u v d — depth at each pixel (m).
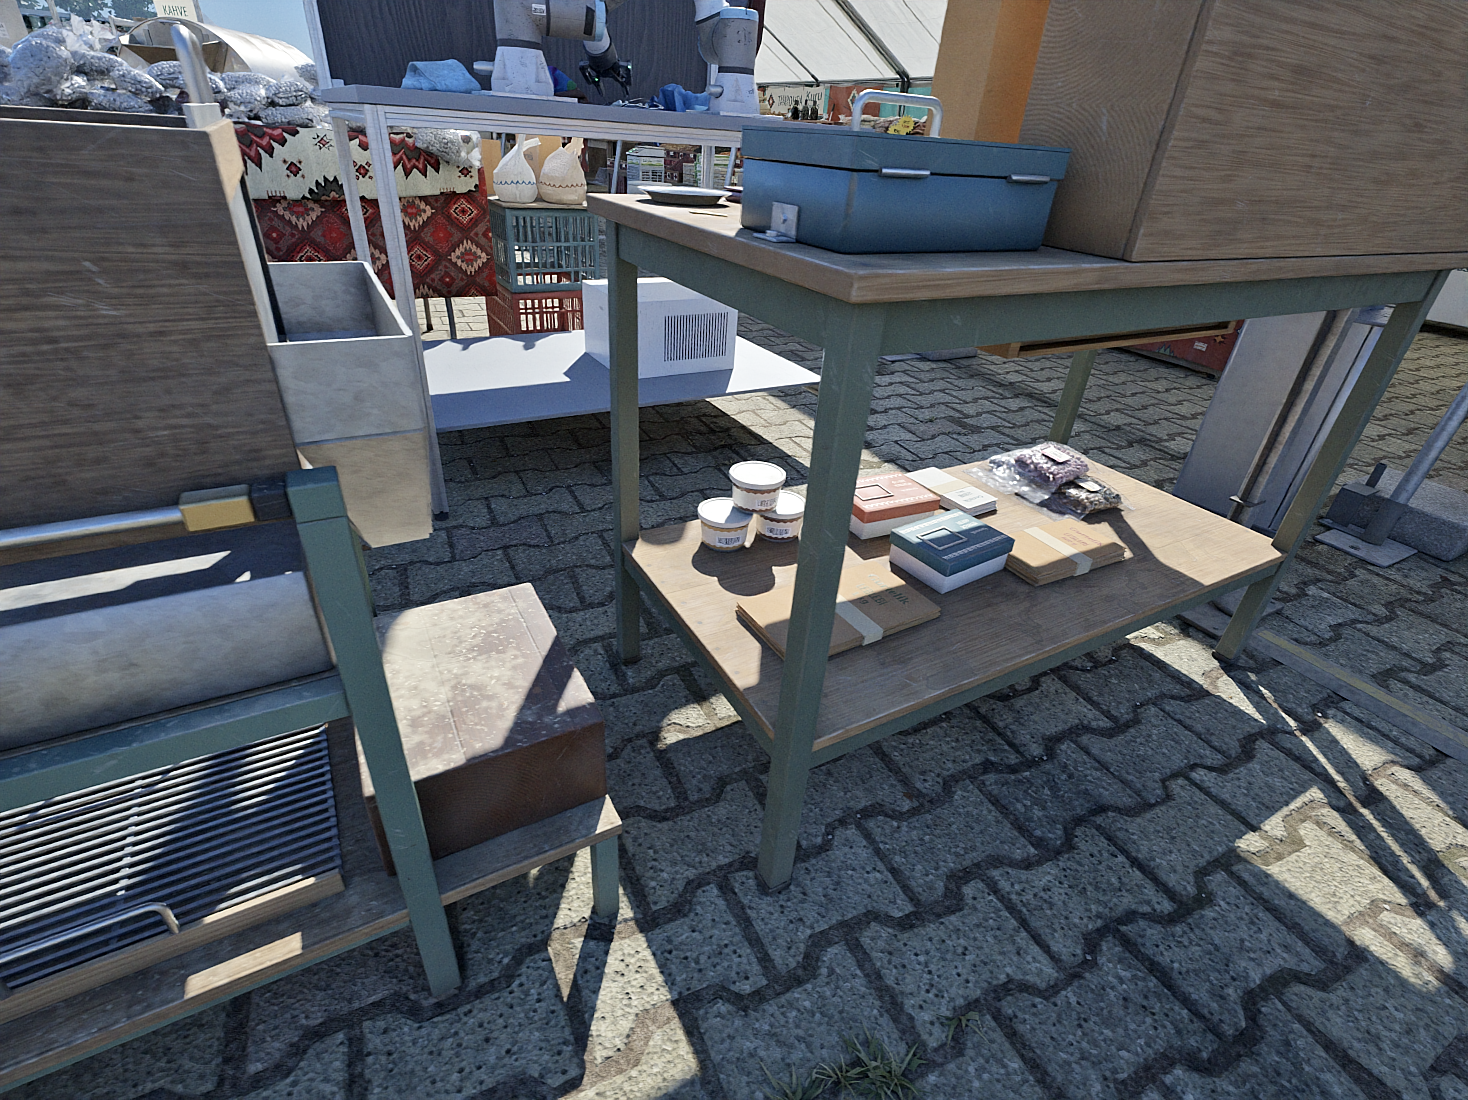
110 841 0.771
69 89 1.919
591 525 1.792
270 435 0.487
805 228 0.623
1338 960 0.921
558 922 0.898
